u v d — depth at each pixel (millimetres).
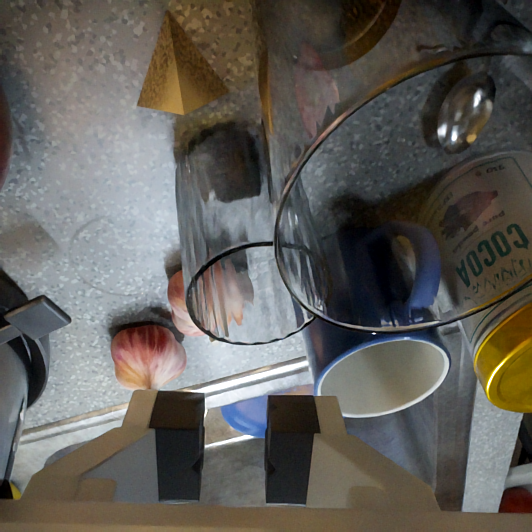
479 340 305
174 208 341
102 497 91
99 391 475
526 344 277
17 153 300
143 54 270
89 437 525
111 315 406
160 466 115
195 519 76
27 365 392
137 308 404
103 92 281
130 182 323
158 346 401
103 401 488
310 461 115
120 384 428
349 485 105
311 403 121
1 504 78
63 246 352
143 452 109
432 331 326
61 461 98
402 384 379
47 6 249
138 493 111
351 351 318
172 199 336
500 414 600
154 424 111
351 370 393
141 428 110
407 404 372
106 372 457
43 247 351
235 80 285
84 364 445
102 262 366
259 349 459
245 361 469
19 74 269
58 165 309
